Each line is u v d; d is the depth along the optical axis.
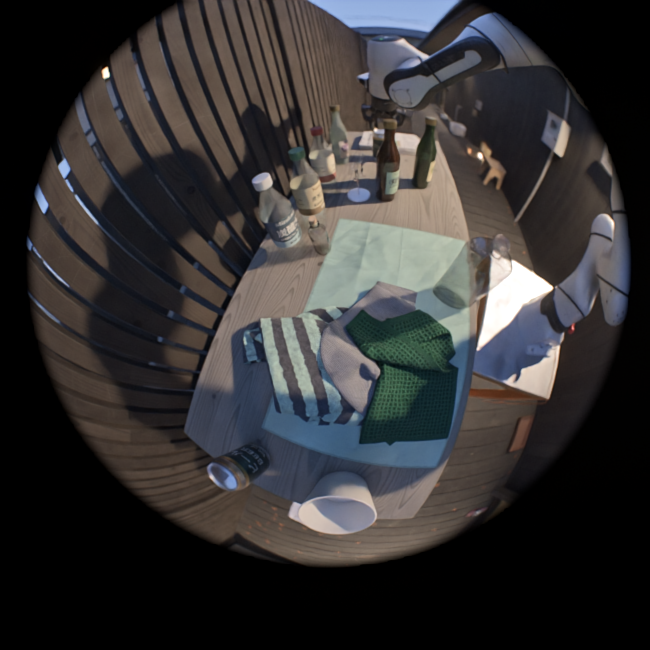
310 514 0.087
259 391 0.280
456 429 0.185
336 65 0.669
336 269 0.400
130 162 0.139
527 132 0.861
